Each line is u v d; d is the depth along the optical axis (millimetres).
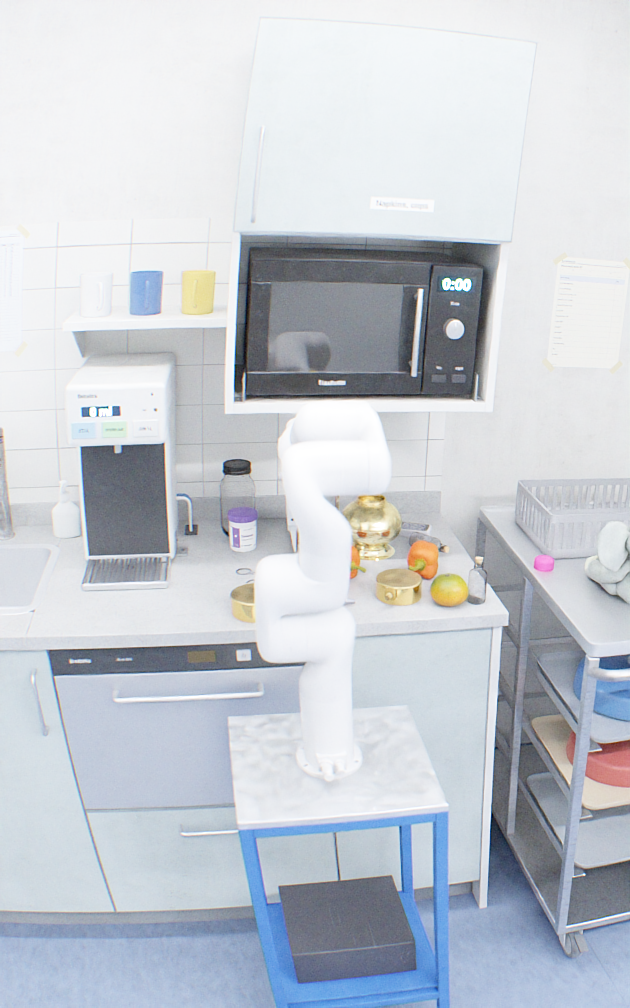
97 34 1542
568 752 2021
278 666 1686
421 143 1607
